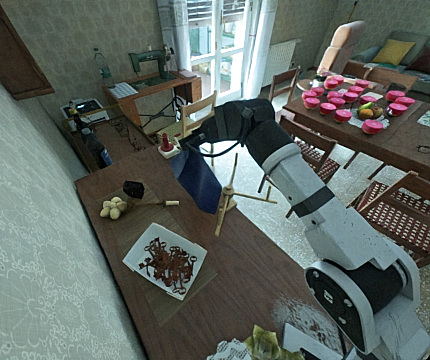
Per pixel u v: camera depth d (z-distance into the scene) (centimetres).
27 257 26.3
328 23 362.1
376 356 19.4
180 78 188.8
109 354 31.7
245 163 213.2
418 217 91.4
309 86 225.2
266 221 162.7
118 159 118.7
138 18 166.9
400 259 19.4
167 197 76.0
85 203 74.2
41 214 37.6
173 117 253.6
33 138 66.8
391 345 17.9
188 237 64.3
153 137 232.4
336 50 228.8
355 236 19.4
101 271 51.3
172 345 45.5
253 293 52.7
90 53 159.4
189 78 188.6
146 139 133.1
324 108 130.1
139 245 57.3
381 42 326.0
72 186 79.9
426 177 106.9
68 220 50.2
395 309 19.4
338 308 19.0
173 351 44.8
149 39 181.4
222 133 29.9
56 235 38.3
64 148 126.8
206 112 292.5
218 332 47.0
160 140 182.4
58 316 25.3
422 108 141.5
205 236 64.5
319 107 135.3
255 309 50.2
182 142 38.2
